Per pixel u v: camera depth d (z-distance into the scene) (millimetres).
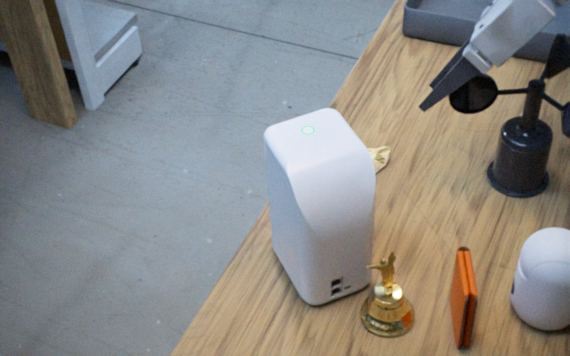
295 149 904
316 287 971
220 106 2616
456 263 937
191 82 2709
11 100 2681
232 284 1032
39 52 2384
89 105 2617
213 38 2876
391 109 1253
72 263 2189
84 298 2106
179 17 2974
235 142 2494
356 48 2797
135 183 2389
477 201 1112
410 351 953
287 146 908
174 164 2438
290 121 938
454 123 1224
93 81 2581
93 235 2255
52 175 2428
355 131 1222
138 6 3034
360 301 1005
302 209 888
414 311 991
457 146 1189
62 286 2137
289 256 989
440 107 1251
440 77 1087
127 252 2206
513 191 1116
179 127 2554
